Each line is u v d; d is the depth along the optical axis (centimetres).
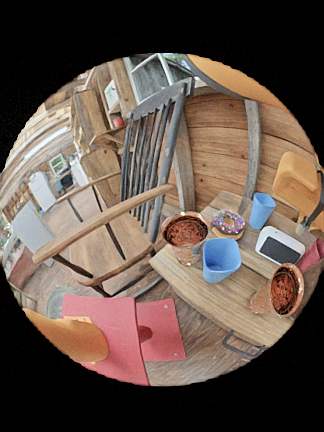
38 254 16.6
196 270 24.7
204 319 46.6
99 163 111.8
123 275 80.6
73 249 45.9
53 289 70.7
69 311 21.5
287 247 14.8
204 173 69.9
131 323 20.4
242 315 13.5
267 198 23.8
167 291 66.1
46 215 280.9
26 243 62.9
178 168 65.5
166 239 19.8
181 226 25.5
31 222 72.3
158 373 19.2
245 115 26.3
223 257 21.2
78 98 46.3
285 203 34.7
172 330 44.6
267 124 21.0
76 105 51.7
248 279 18.9
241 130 33.9
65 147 337.5
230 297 17.6
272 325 7.4
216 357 22.9
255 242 24.9
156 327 47.4
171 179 100.1
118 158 142.6
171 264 27.5
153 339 41.1
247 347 19.5
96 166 111.0
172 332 43.6
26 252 74.6
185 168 69.2
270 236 18.5
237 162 47.6
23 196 240.4
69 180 381.5
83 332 12.9
